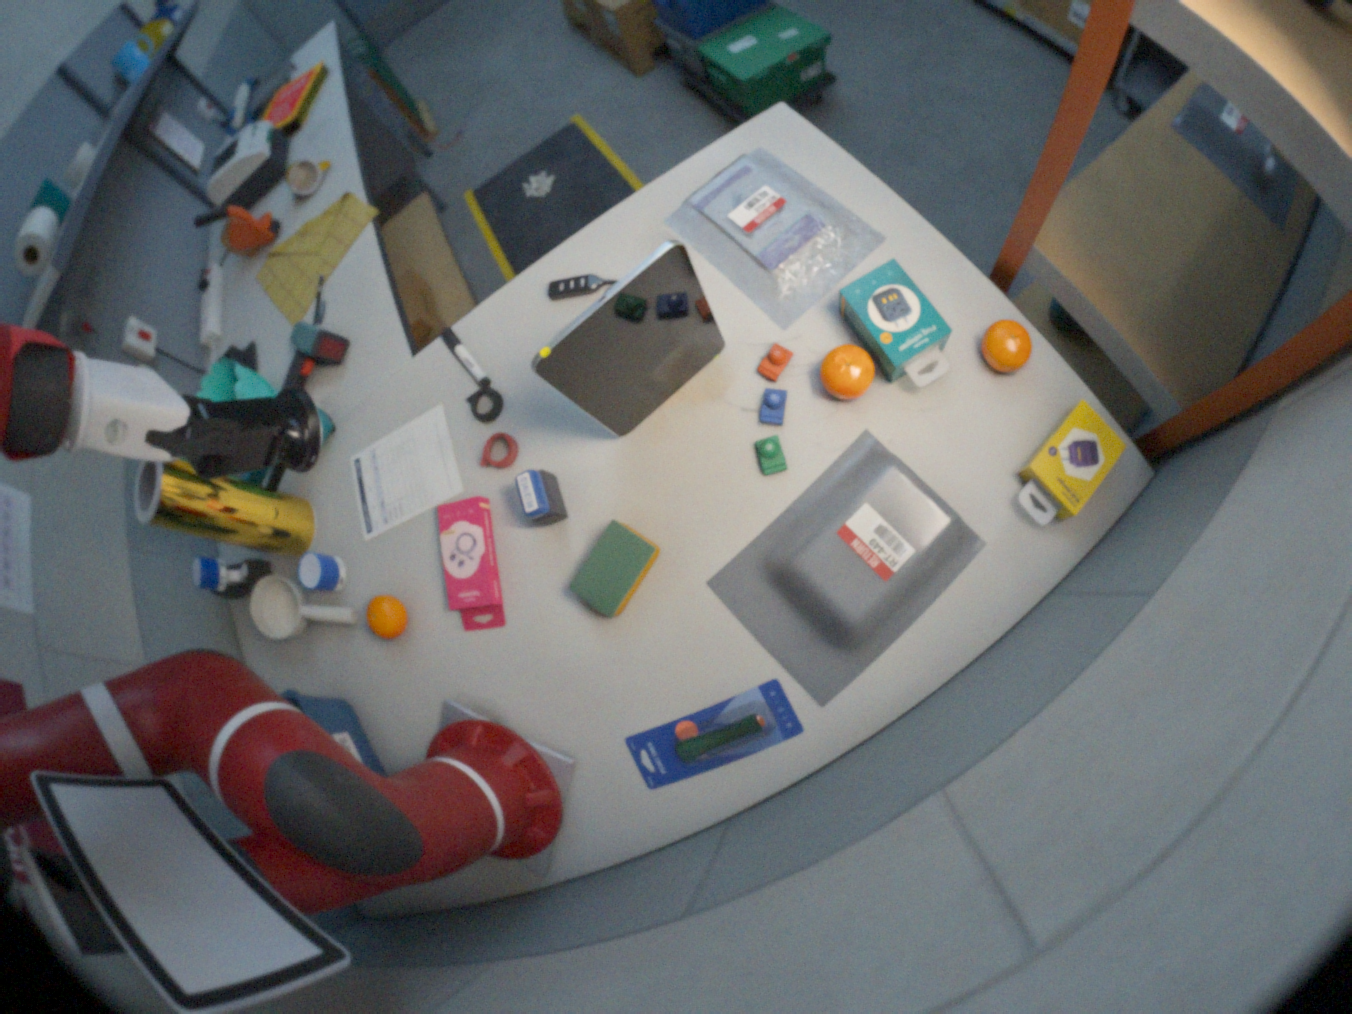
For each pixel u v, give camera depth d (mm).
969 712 379
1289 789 55
